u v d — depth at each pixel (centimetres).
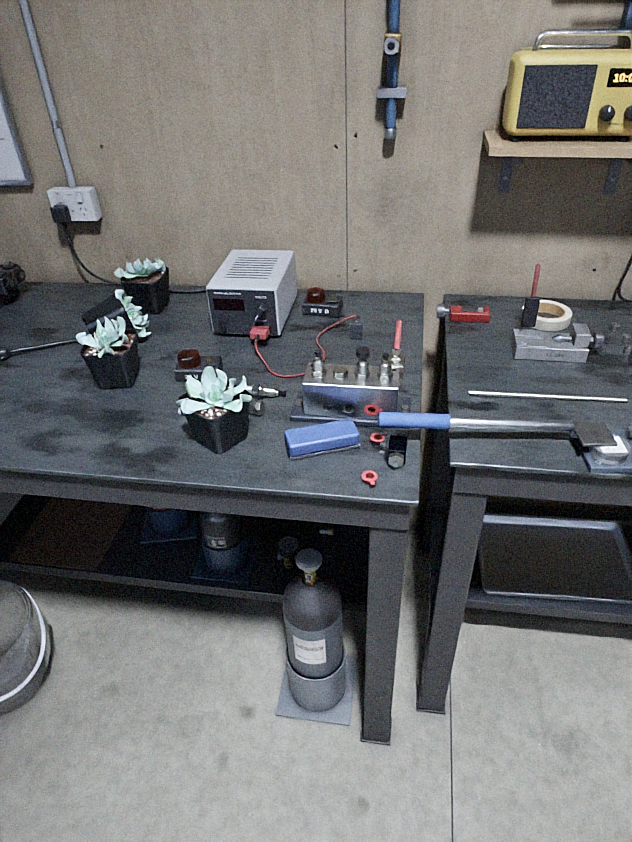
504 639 169.9
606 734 147.3
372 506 94.7
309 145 132.7
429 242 142.1
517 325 133.7
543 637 169.8
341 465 98.5
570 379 115.7
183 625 178.1
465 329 133.2
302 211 142.4
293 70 123.8
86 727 154.3
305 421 108.1
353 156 132.7
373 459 99.3
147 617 180.8
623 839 128.8
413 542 200.2
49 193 146.0
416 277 148.2
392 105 121.9
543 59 105.5
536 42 106.8
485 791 138.3
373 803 137.4
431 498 181.3
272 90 126.8
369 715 140.0
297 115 129.2
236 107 130.1
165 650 171.6
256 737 150.8
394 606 111.4
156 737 151.6
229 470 98.6
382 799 138.0
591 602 154.7
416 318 138.2
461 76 119.5
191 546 176.0
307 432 100.7
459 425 98.7
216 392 98.1
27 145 142.8
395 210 138.7
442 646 134.5
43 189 149.3
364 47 119.1
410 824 133.5
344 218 141.8
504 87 119.4
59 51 128.4
